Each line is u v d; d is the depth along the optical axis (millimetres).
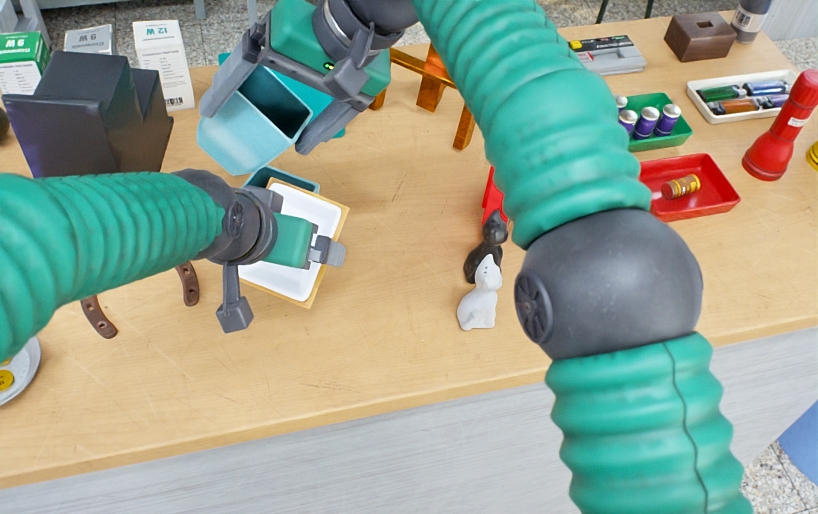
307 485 1073
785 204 1088
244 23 2758
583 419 364
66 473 805
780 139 1070
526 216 394
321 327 912
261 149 738
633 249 359
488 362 894
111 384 849
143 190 457
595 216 378
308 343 897
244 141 737
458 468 1169
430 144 1129
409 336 911
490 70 427
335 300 939
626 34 1334
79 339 884
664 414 349
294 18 610
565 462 384
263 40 636
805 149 1166
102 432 813
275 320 915
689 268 367
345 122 722
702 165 1115
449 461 1136
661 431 351
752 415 1318
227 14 2787
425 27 509
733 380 1159
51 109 807
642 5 2972
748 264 1013
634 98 1182
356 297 943
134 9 2775
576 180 384
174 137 1108
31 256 338
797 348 1121
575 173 383
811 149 1145
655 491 347
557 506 1463
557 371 378
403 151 1116
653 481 349
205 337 895
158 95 1032
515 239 411
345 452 1016
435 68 1093
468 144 1129
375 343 902
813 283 998
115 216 411
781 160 1087
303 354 887
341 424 945
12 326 327
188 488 982
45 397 835
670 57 1298
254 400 846
